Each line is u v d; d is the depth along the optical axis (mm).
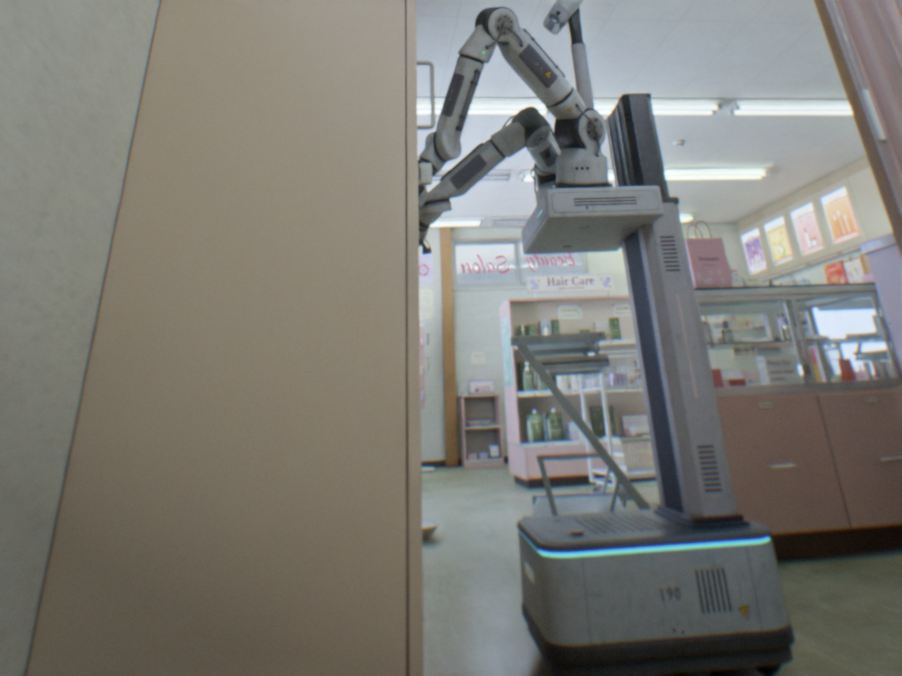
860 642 1685
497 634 1887
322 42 1199
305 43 1195
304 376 948
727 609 1496
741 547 1552
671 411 1792
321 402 935
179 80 1134
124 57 1039
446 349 8034
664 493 1844
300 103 1140
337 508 880
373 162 1106
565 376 5616
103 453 879
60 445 851
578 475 5222
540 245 2185
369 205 1072
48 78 797
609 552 1535
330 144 1112
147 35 1142
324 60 1183
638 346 2049
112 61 991
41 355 796
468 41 1897
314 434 916
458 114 1843
